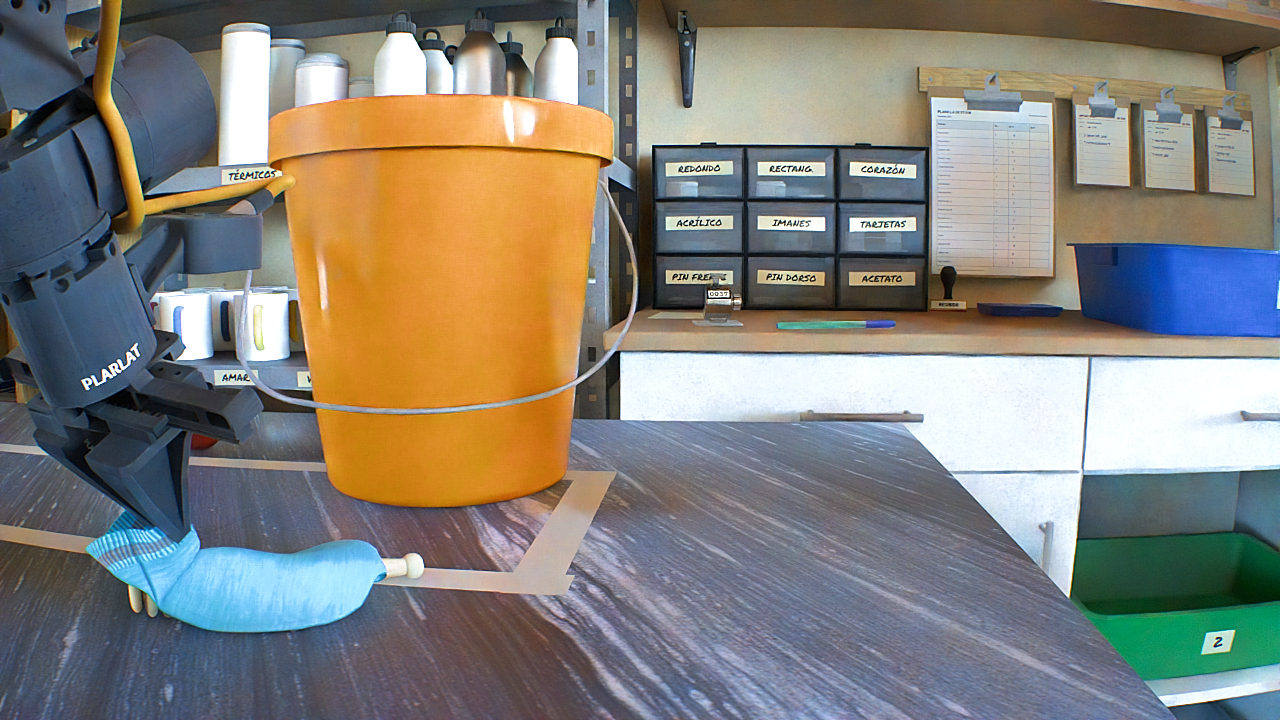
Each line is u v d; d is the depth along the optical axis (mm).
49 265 299
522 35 1537
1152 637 1091
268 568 434
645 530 581
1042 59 1457
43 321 307
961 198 1474
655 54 1521
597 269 1151
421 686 361
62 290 308
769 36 1499
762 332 1025
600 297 1155
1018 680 356
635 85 1508
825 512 617
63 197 296
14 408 985
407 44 1198
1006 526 1036
